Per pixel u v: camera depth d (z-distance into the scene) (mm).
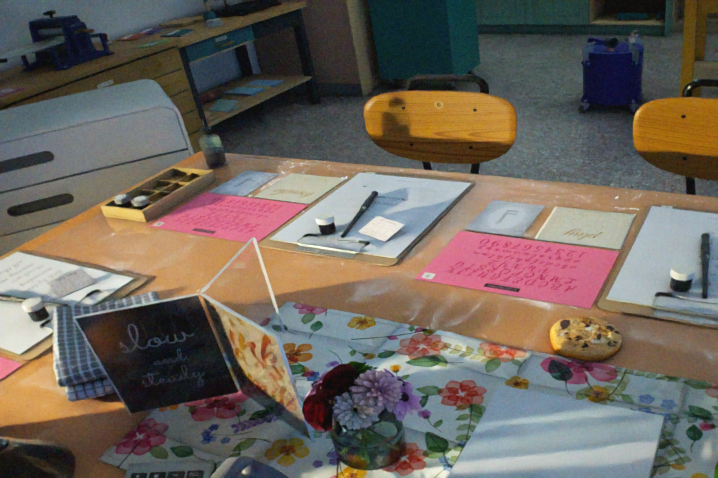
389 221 1126
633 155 3000
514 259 1006
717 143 1432
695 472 610
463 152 1700
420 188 1267
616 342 786
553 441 665
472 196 1222
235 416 764
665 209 1082
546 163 3025
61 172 1679
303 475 672
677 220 1045
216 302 685
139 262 1140
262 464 594
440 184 1273
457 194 1225
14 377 878
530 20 5430
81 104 1795
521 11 5416
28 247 1249
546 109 3708
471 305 914
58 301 1040
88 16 3351
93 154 1686
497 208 1164
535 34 5505
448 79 1667
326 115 4059
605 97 3497
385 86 4505
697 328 808
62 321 867
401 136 1747
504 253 1025
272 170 1455
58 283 1071
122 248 1197
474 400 744
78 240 1250
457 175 1316
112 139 1684
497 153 1651
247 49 4439
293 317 934
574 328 821
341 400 607
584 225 1076
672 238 998
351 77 4296
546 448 657
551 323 856
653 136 1485
